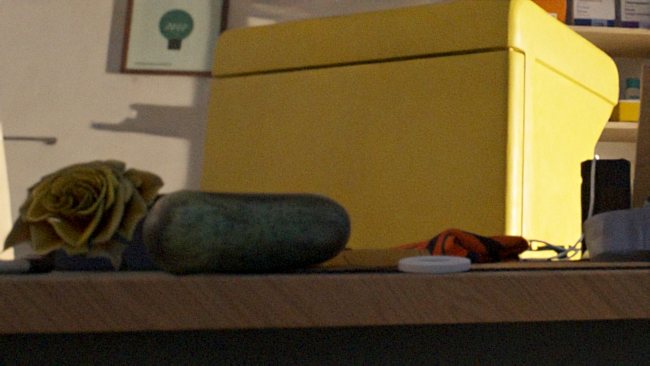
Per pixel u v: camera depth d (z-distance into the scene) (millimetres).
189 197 544
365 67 1851
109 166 734
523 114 1759
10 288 509
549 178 1892
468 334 604
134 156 2922
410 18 1841
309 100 1884
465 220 1686
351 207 1785
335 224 608
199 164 2960
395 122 1793
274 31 1970
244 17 3097
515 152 1702
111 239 707
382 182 1772
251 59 1968
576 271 593
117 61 2976
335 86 1868
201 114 2996
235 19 3089
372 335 590
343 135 1832
